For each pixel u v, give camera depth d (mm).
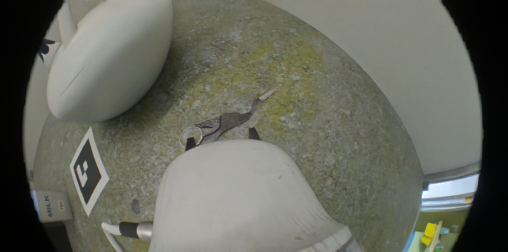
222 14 171
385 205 118
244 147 56
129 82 70
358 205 115
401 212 118
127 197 88
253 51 150
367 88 168
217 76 134
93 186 79
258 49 153
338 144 131
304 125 131
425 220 419
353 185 121
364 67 177
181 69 132
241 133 121
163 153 107
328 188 117
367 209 115
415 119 137
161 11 60
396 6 57
